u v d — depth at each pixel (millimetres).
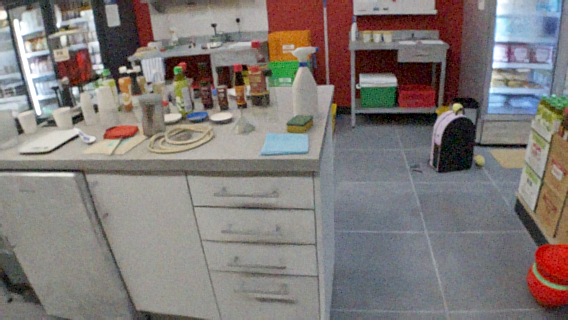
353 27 3626
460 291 1644
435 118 3904
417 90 3956
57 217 1239
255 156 1055
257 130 1258
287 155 1047
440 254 1902
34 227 1288
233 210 1155
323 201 1178
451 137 2610
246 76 4149
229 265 1203
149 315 1566
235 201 1139
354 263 1896
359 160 3044
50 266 1377
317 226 1138
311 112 1334
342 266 1881
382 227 2169
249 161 1047
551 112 1756
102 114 1415
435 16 3588
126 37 3801
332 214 1689
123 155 1132
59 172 1167
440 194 2463
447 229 2097
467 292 1632
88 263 1322
